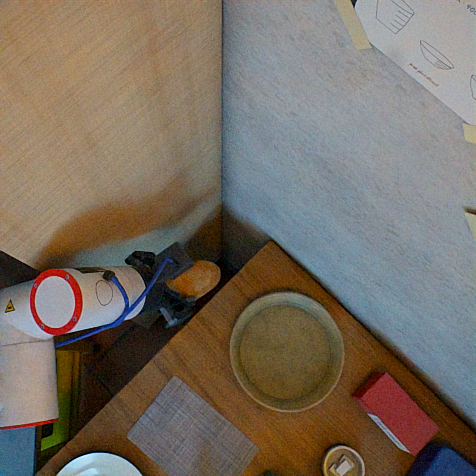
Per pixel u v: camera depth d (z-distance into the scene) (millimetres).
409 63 372
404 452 923
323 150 583
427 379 931
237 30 534
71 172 526
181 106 610
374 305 852
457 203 462
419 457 910
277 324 971
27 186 483
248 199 951
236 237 1278
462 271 546
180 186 821
